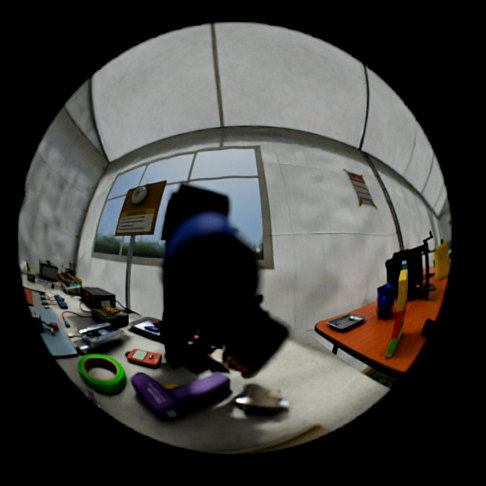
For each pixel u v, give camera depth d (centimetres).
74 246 64.4
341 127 72.1
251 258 8.7
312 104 62.7
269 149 77.4
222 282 7.4
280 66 36.0
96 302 33.8
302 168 71.2
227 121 88.7
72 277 43.4
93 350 9.7
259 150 76.6
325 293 50.8
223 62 36.8
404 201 60.3
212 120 87.4
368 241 55.0
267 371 19.0
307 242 58.3
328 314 47.5
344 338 23.5
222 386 12.6
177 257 6.3
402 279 10.1
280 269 56.0
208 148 80.4
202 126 91.8
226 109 78.6
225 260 7.7
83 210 74.9
